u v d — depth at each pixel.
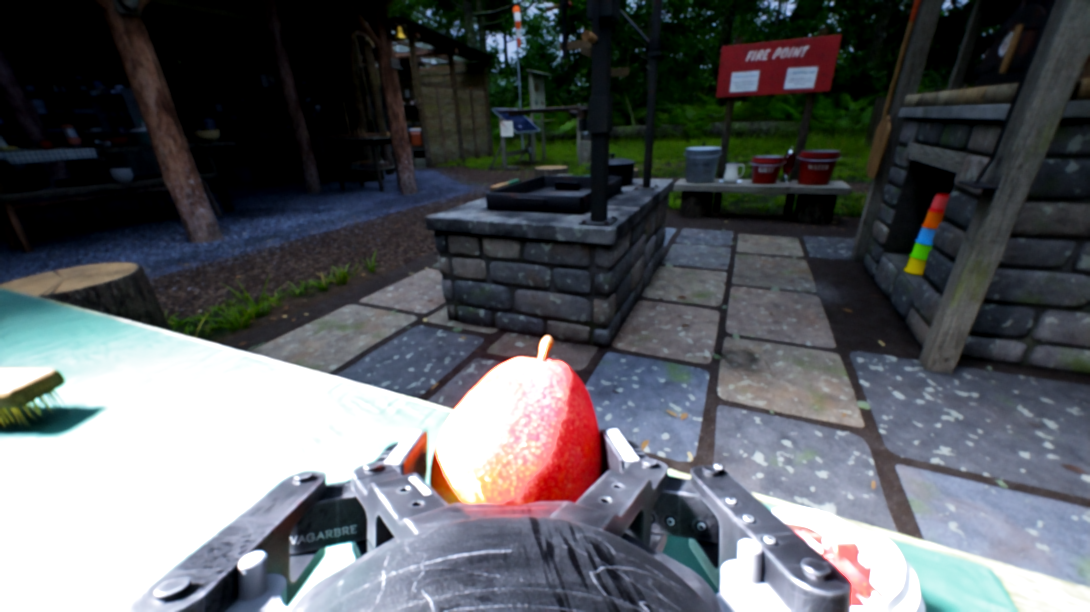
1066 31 1.082
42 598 0.216
